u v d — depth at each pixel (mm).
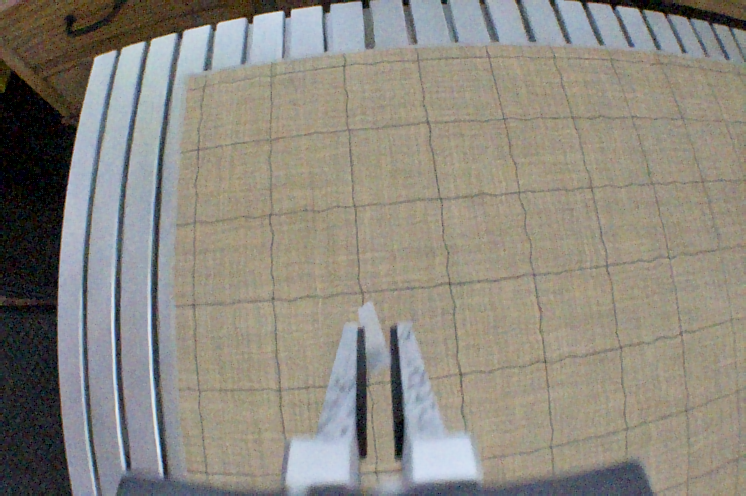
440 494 60
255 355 345
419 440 79
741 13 459
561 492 58
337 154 384
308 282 358
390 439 328
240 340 347
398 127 389
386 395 336
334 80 402
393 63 406
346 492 62
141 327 352
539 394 333
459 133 387
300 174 380
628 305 348
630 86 400
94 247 370
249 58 427
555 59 407
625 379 333
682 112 394
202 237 368
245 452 326
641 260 357
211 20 590
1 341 1171
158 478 60
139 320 353
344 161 382
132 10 525
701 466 309
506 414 330
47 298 1172
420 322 349
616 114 392
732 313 342
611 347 340
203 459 324
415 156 382
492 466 320
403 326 120
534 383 336
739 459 306
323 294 356
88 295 359
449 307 352
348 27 419
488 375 338
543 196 372
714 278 351
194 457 324
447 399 335
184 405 335
